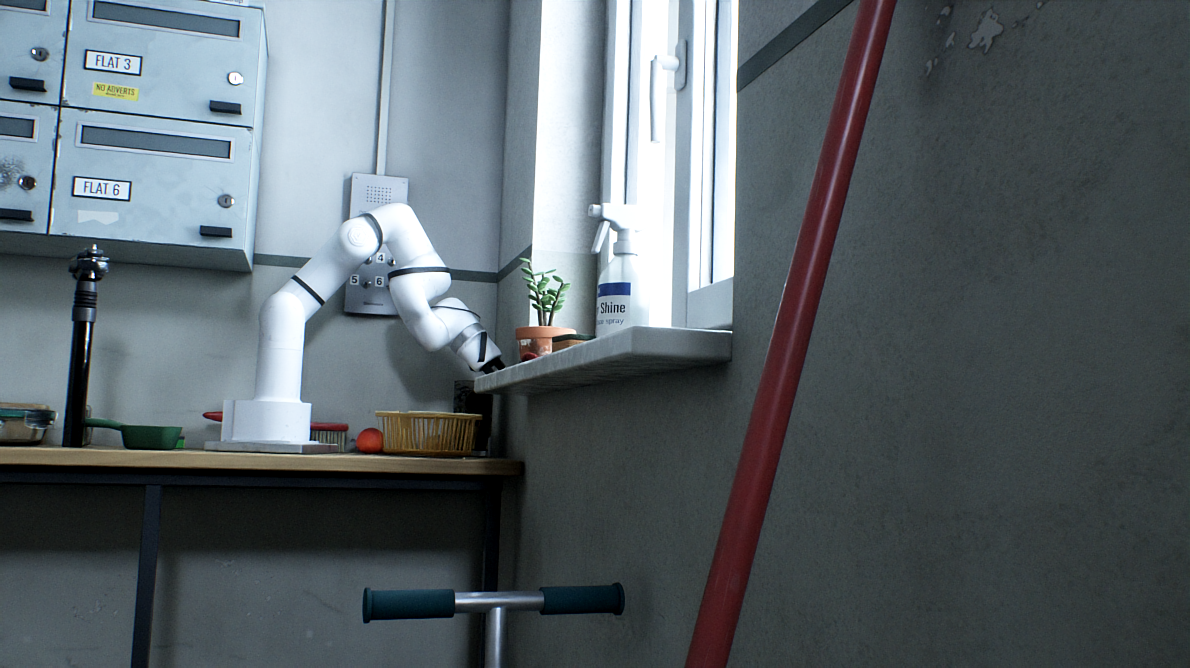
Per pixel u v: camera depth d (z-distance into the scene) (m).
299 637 1.956
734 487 0.570
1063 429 0.509
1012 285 0.553
